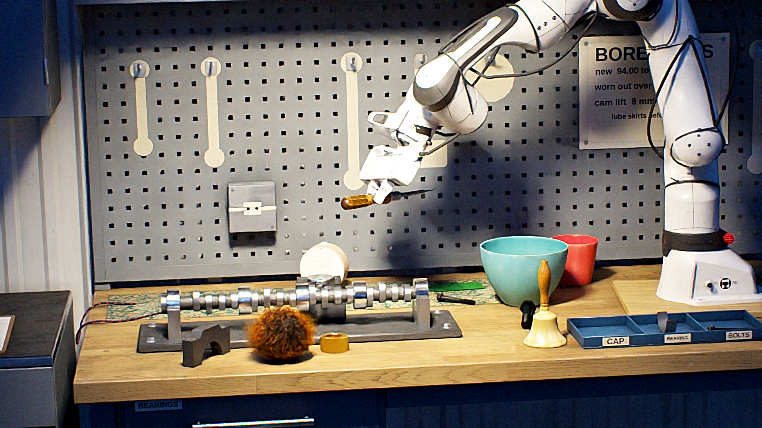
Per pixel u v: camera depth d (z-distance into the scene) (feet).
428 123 11.368
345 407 10.423
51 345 10.947
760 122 12.716
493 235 12.651
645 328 11.008
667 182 11.597
